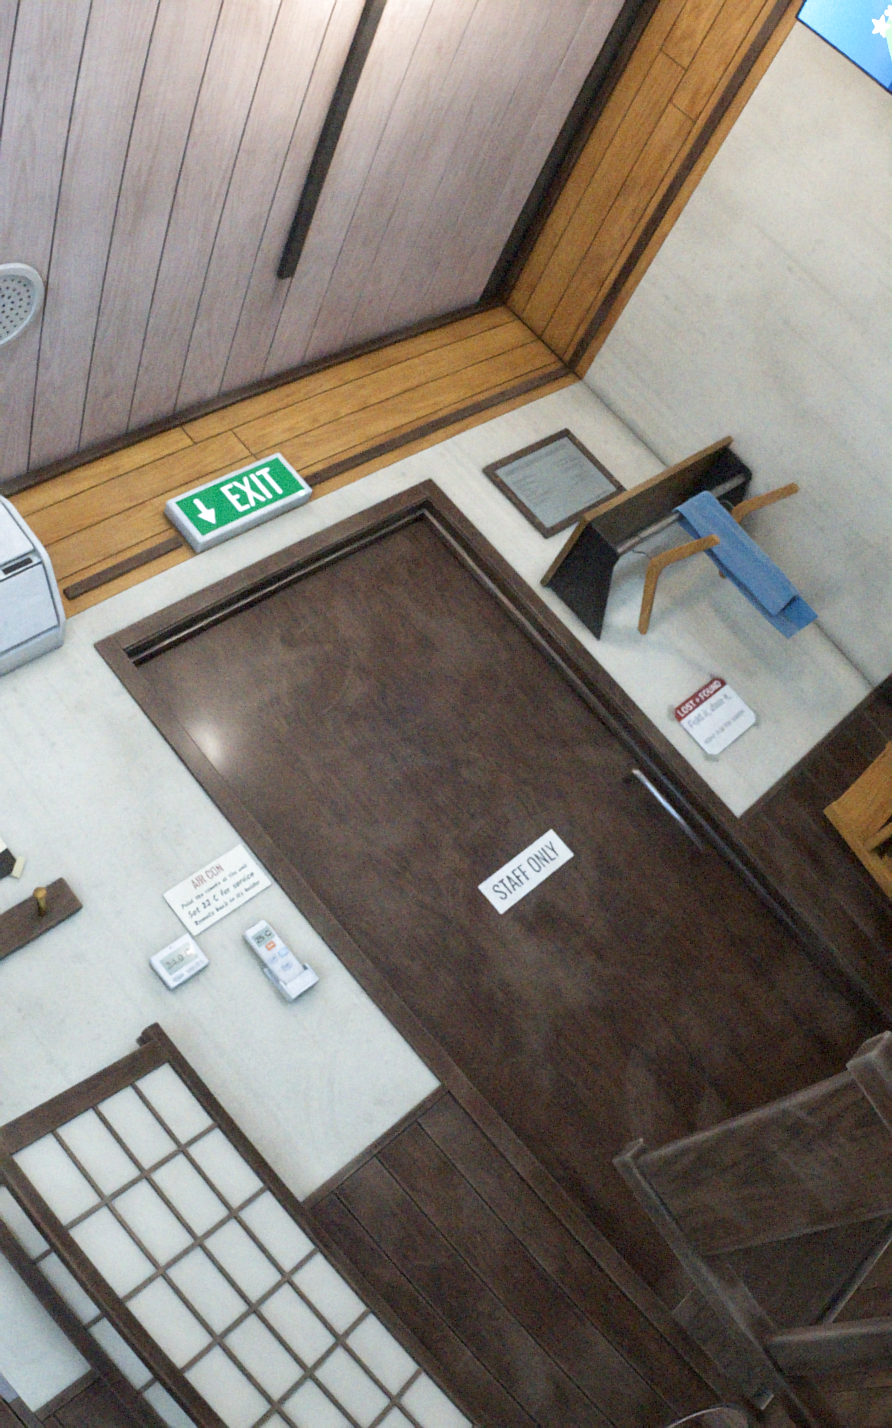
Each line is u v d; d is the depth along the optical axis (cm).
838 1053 259.7
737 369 300.5
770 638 311.3
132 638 243.5
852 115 244.3
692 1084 243.4
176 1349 157.6
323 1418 164.2
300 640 266.5
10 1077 191.8
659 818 276.0
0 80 162.7
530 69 258.0
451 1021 232.6
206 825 229.2
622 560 306.5
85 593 245.9
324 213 253.3
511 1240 207.3
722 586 314.9
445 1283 199.2
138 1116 183.8
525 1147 217.0
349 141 237.6
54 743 226.4
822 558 309.4
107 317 231.0
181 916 217.4
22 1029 196.8
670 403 321.1
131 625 245.0
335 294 284.1
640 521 305.8
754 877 273.4
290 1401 163.0
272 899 226.2
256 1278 176.0
